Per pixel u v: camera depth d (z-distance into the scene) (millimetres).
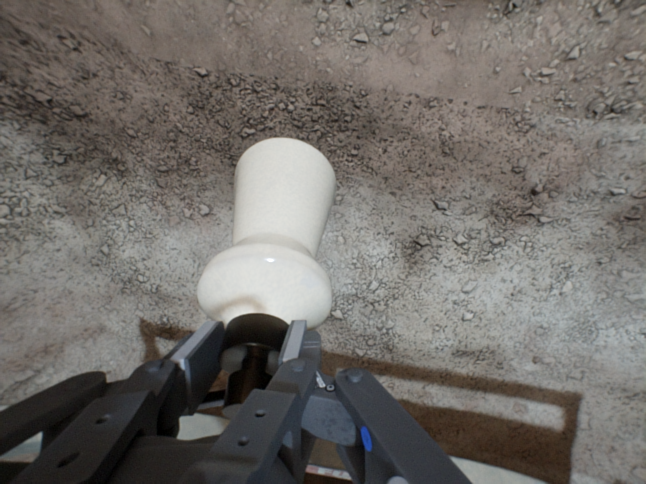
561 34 592
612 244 829
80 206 961
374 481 84
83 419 84
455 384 1028
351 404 94
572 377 996
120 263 1019
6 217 966
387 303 960
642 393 995
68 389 105
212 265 158
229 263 153
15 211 963
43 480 72
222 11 622
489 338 949
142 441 85
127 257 1009
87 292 1073
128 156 873
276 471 74
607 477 1066
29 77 784
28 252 1006
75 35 705
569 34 591
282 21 627
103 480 74
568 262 873
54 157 899
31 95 802
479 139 705
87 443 77
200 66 680
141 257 1004
